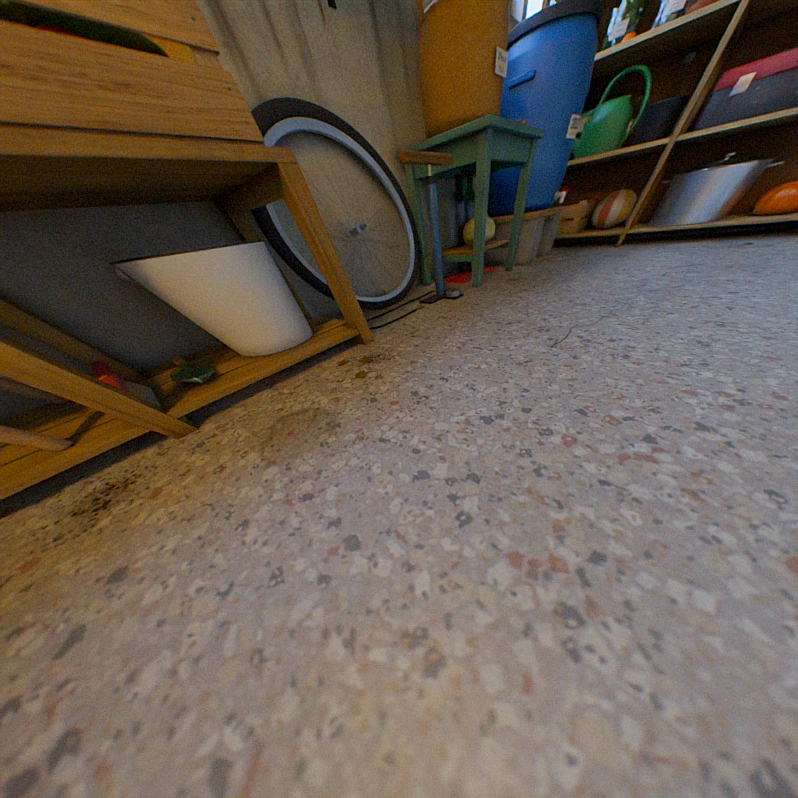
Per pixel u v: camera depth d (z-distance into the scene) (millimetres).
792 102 842
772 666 156
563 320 642
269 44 505
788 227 1173
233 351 614
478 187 753
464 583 212
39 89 225
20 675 201
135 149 263
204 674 188
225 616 216
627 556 213
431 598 207
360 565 235
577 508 251
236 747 158
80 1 220
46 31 216
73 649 211
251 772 150
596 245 1493
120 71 249
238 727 165
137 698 182
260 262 440
